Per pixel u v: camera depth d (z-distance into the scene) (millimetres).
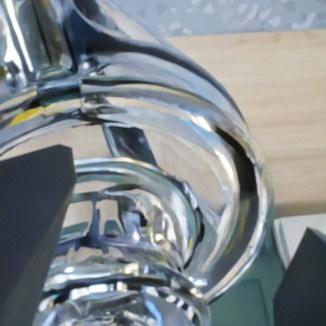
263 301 1617
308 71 1506
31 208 60
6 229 53
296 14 228
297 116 1579
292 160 1658
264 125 1583
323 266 87
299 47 1466
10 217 56
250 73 1492
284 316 95
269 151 1632
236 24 228
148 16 222
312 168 1682
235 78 1495
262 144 1617
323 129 1611
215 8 223
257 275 1646
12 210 58
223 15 225
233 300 1617
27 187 66
